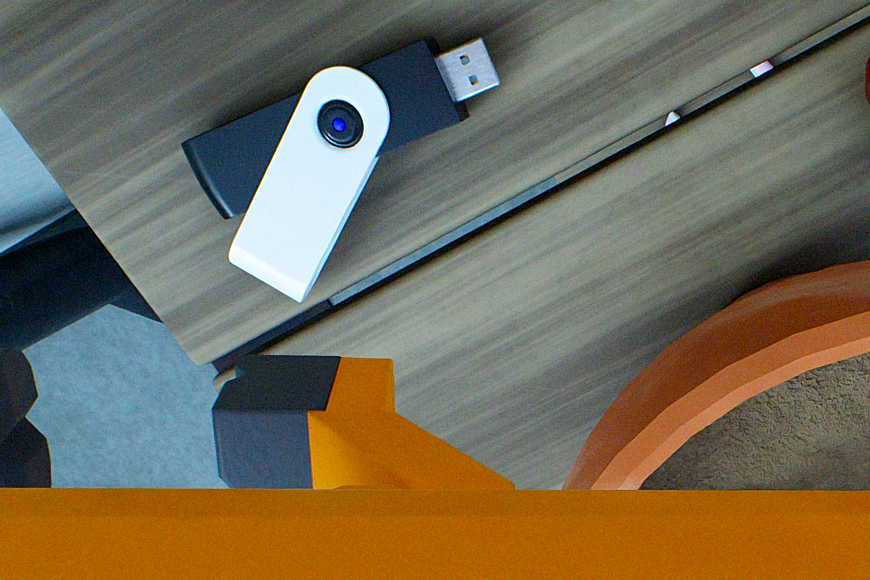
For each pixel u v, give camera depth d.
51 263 0.810
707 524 0.060
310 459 0.093
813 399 0.199
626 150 0.293
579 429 0.317
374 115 0.258
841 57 0.274
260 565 0.051
